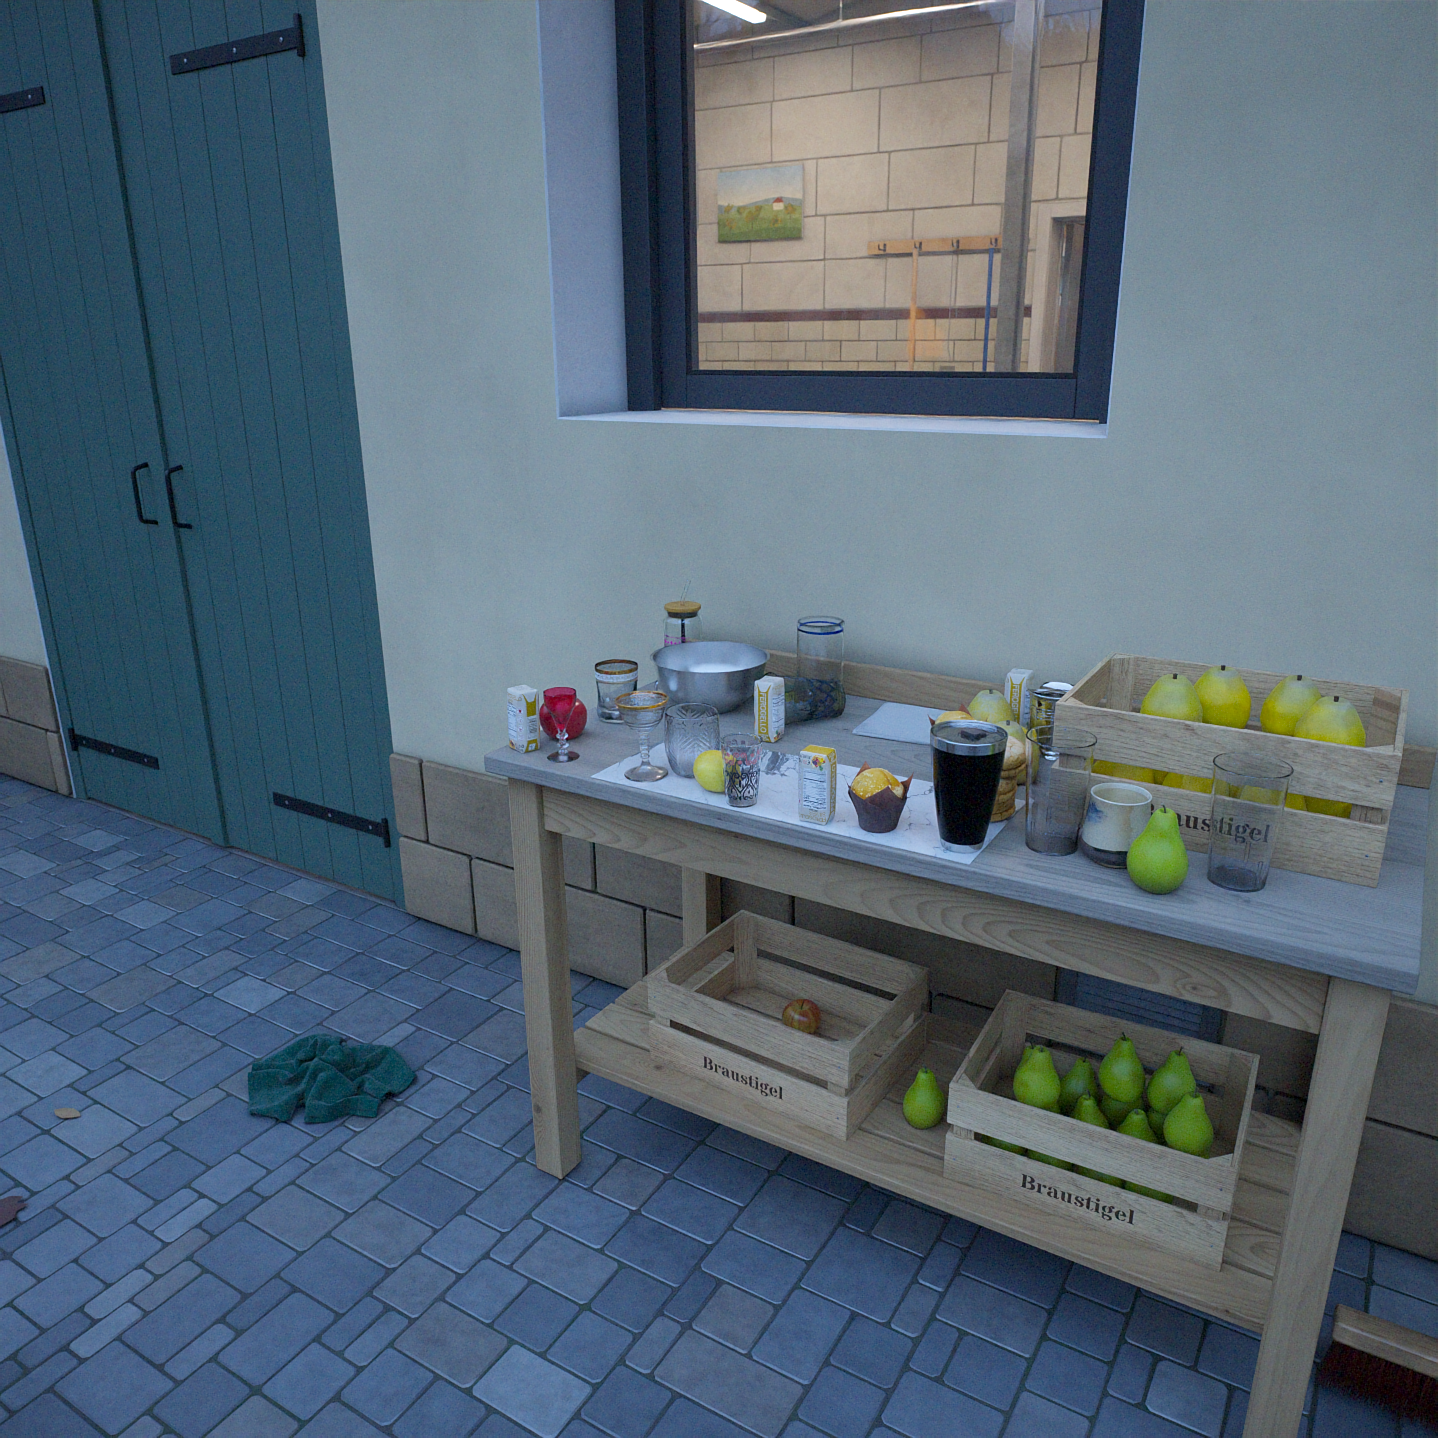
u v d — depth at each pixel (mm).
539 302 2267
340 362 2611
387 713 2863
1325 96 1506
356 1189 2039
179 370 2931
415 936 2914
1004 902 1448
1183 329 1675
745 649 2093
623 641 2393
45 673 3680
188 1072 2371
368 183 2414
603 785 1694
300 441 2763
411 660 2754
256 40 2476
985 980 2137
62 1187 2044
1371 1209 1871
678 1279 1837
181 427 2991
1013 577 1914
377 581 2741
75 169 2931
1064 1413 1597
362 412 2611
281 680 3063
